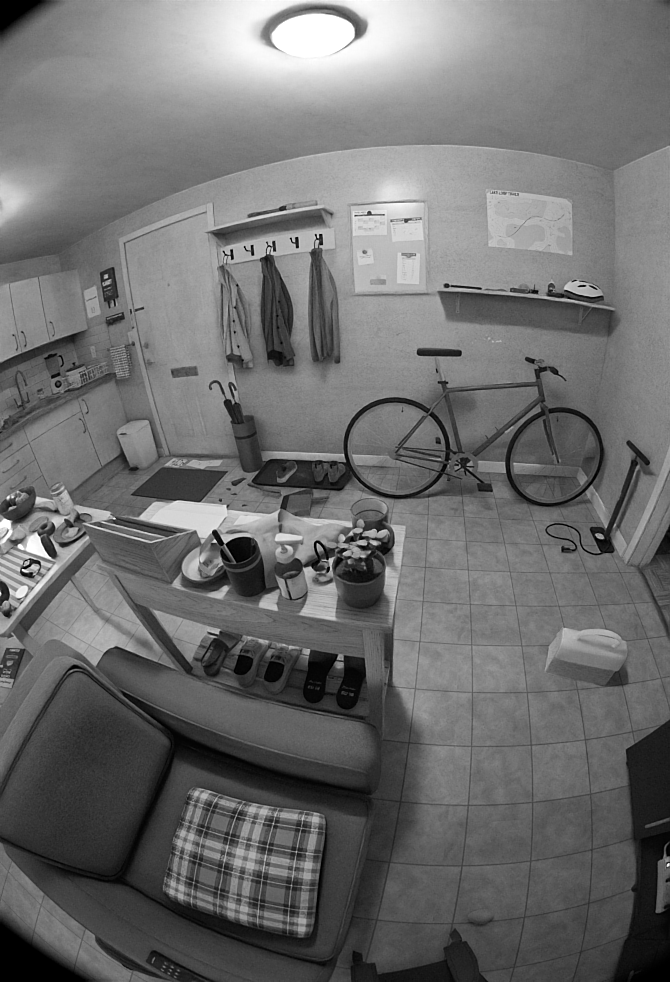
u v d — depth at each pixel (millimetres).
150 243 2010
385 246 1856
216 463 2889
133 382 2714
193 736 615
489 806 752
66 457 2241
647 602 1350
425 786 852
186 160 1283
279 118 1041
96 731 432
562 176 1368
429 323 2082
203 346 2427
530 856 554
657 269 1154
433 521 2087
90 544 964
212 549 759
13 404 2003
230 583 691
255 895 296
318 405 2537
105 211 1610
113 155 909
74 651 532
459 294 1814
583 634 1044
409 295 2010
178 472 2778
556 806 690
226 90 704
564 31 258
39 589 700
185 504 953
